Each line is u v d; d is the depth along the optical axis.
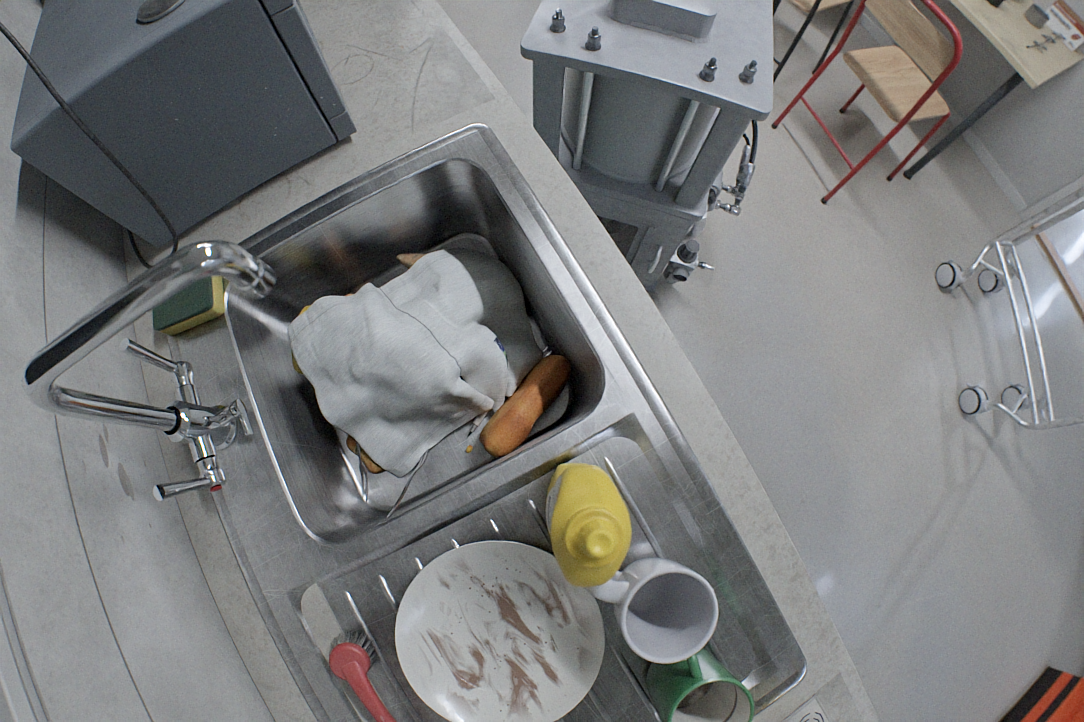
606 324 0.488
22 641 0.181
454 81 0.586
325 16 0.636
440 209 0.630
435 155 0.547
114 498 0.341
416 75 0.590
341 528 0.479
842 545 1.242
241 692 0.354
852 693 0.378
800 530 1.260
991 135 1.583
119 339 0.449
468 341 0.559
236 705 0.336
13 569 0.202
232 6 0.311
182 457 0.446
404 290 0.607
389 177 0.539
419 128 0.562
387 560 0.428
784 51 1.810
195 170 0.443
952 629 1.137
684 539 0.436
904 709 1.066
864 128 1.696
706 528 0.433
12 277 0.301
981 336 1.437
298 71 0.422
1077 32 0.935
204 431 0.402
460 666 0.394
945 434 1.334
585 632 0.397
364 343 0.518
